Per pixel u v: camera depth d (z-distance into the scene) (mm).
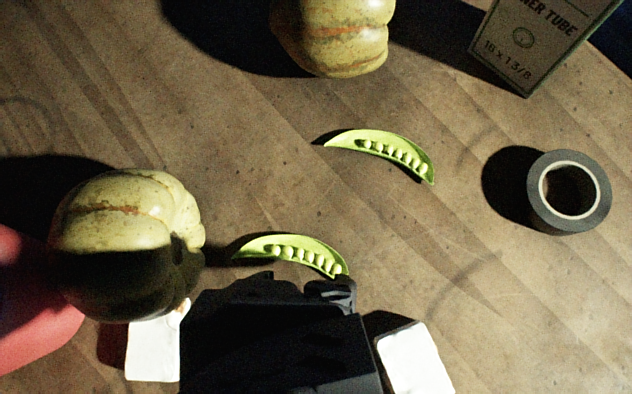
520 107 297
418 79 306
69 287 197
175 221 238
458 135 294
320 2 229
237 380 108
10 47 331
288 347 121
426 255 275
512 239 274
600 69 302
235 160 297
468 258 273
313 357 115
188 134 304
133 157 302
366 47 244
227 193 292
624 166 283
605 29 1264
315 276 275
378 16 235
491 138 293
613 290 263
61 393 263
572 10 218
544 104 297
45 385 265
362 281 272
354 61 253
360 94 306
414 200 284
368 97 305
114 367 266
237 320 139
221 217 287
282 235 276
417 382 237
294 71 313
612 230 273
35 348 224
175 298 230
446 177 287
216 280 277
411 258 275
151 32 328
